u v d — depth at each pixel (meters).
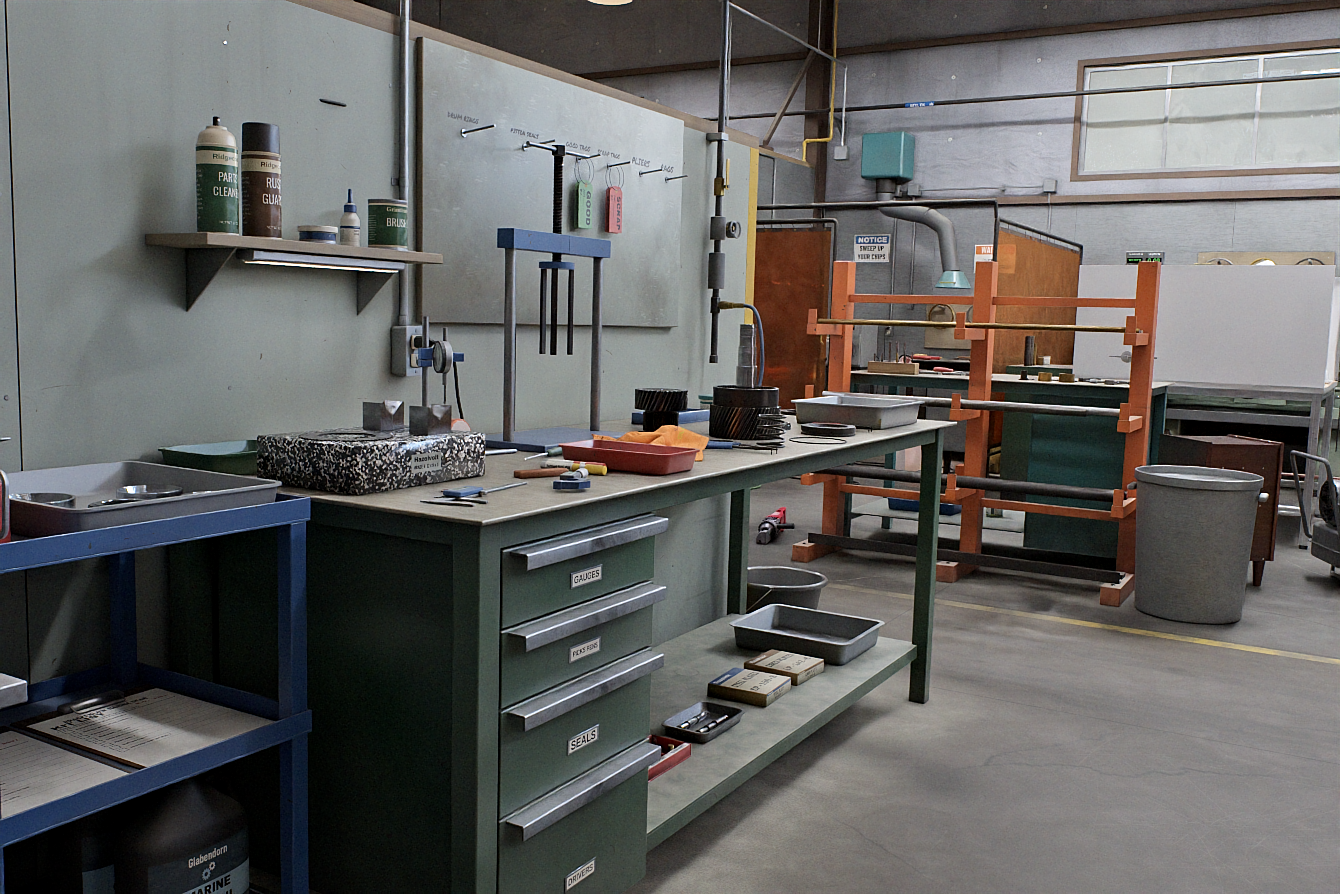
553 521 1.801
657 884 2.351
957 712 3.454
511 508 1.699
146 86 1.918
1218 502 4.498
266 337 2.172
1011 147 10.048
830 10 10.761
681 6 11.560
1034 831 2.651
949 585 5.146
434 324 2.563
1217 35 9.172
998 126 10.087
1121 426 4.792
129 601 1.899
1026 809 2.771
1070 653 4.120
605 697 1.974
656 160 3.264
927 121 10.399
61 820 1.391
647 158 3.222
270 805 1.989
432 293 2.522
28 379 1.788
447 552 1.735
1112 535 5.354
